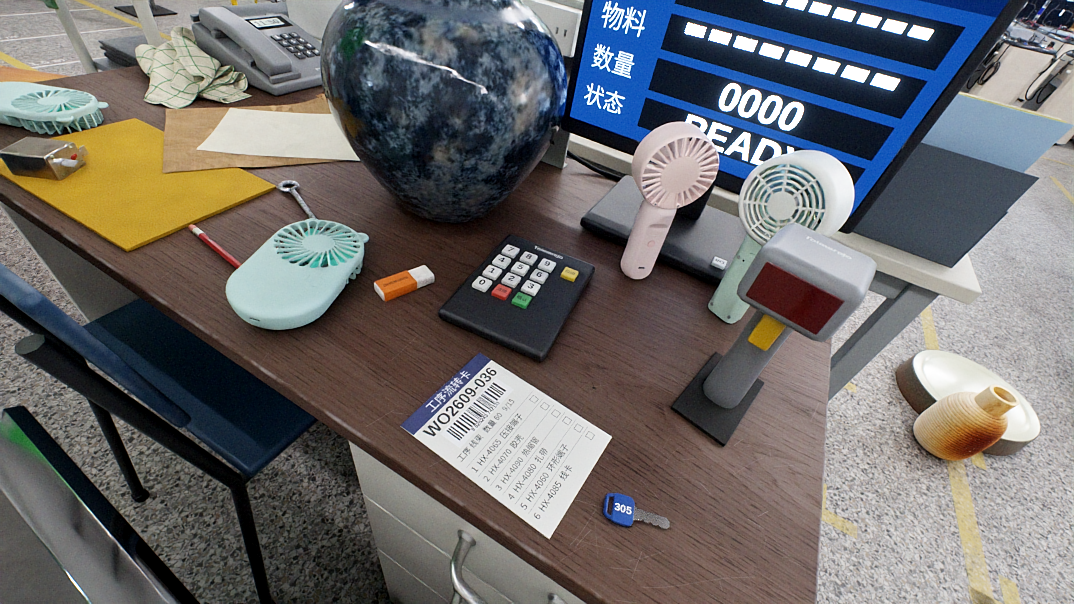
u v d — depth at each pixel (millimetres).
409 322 454
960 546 1177
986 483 1337
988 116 587
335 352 413
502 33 424
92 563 403
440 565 531
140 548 417
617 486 359
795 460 401
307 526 985
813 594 321
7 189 511
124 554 408
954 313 1977
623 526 336
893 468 1327
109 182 542
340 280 444
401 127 430
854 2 422
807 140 500
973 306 2042
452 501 335
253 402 691
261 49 775
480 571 466
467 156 454
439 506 418
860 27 429
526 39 440
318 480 1060
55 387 1131
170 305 425
